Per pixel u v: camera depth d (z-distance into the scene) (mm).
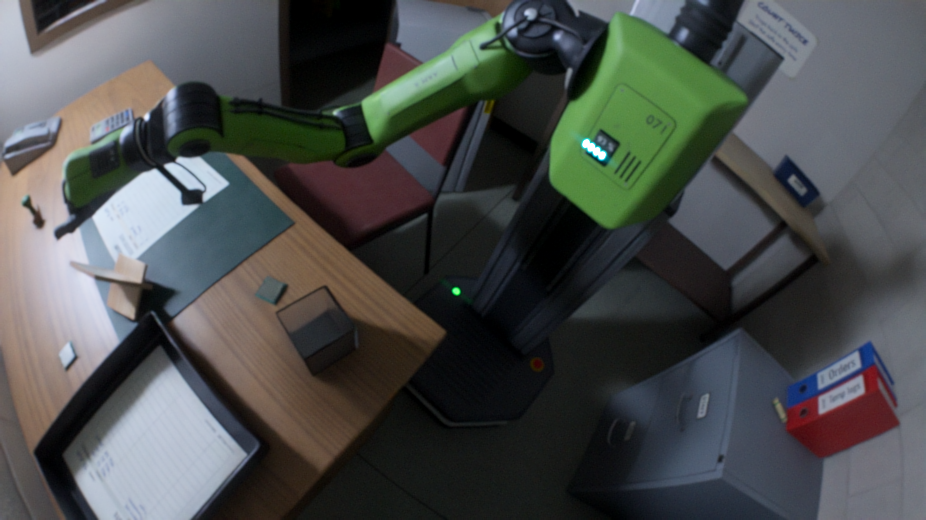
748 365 696
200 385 355
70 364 271
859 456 414
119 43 660
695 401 770
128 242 425
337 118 462
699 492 564
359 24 3094
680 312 1742
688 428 718
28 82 365
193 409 330
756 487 480
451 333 1057
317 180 987
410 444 1037
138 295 367
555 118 1462
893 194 660
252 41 1229
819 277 1058
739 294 1733
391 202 1010
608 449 1016
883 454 325
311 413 392
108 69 681
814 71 902
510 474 1047
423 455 1024
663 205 382
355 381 436
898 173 636
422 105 447
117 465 233
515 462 1078
